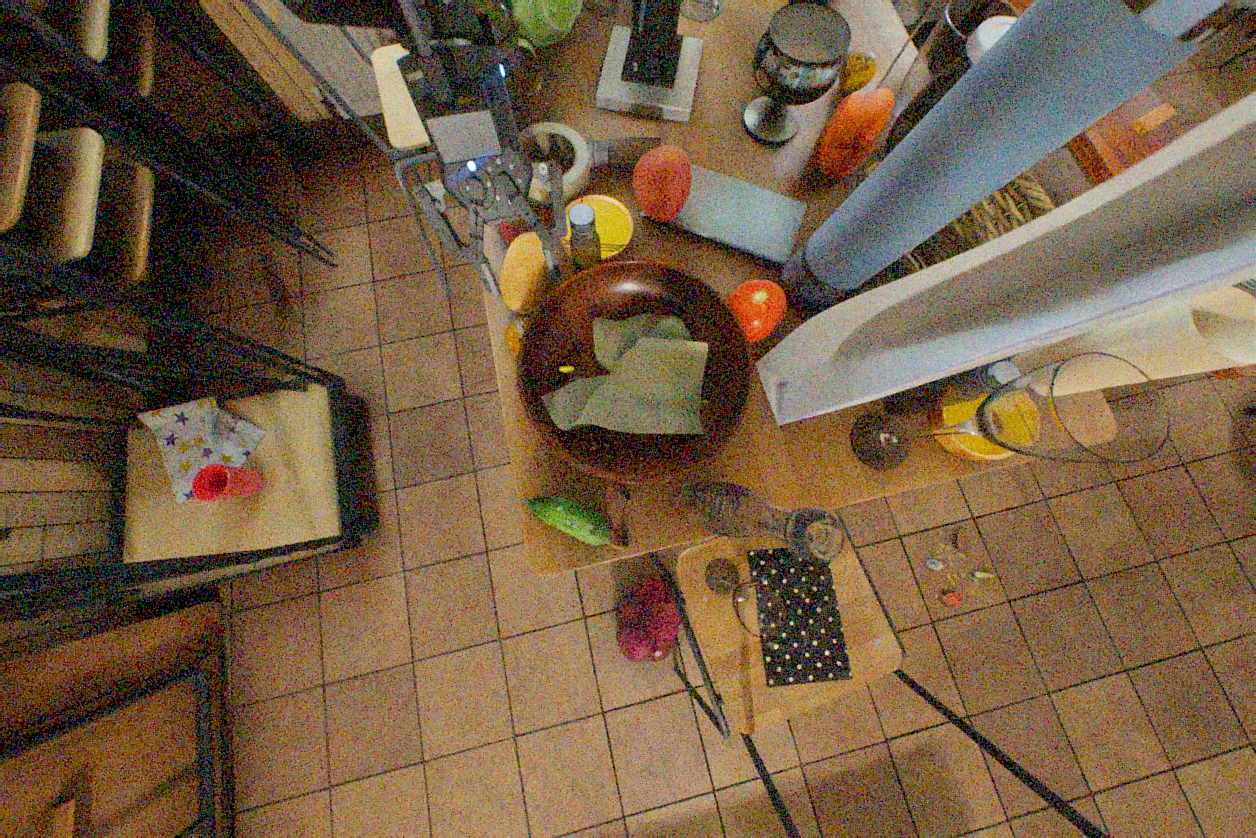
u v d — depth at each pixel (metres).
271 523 0.866
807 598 0.572
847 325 0.230
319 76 0.611
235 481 0.807
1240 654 0.979
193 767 0.847
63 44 0.637
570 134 0.378
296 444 0.907
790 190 0.396
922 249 0.382
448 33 0.186
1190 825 0.895
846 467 0.332
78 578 0.494
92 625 0.815
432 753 0.908
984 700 0.948
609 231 0.366
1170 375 0.259
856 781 0.908
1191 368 0.246
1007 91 0.166
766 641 0.557
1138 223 0.115
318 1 0.147
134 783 0.759
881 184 0.233
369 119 1.244
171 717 0.834
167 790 0.801
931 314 0.187
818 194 0.396
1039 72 0.155
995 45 0.171
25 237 0.593
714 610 0.568
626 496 0.318
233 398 0.923
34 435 0.794
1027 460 0.336
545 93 0.421
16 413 0.529
